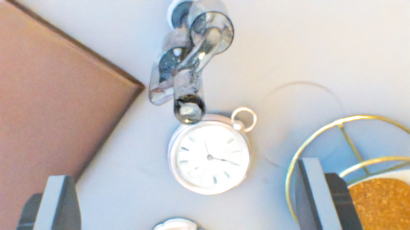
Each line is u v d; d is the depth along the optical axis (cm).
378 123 39.1
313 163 19.4
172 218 41.1
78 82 36.3
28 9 35.6
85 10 35.9
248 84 37.9
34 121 37.1
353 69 37.7
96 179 39.9
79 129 37.4
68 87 36.4
